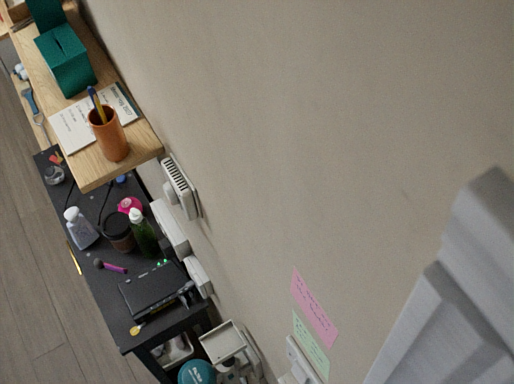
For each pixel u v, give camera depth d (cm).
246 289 85.7
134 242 158.4
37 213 264.4
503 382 23.0
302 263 48.3
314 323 55.1
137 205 161.8
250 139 44.5
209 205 78.7
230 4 34.0
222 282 110.4
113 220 152.1
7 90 312.6
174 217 134.8
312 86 29.2
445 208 23.0
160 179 122.9
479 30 16.2
